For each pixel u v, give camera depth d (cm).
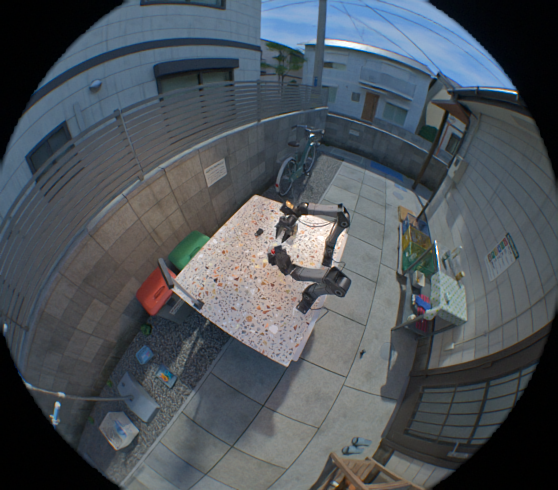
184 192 145.4
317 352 143.5
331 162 390.5
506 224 49.8
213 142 144.7
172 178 125.4
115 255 98.2
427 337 124.9
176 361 128.8
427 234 206.1
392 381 114.9
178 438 72.6
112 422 50.8
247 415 102.8
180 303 140.2
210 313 94.4
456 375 55.6
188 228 171.1
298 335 88.6
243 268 114.8
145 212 114.6
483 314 59.1
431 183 359.1
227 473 52.3
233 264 116.4
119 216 92.2
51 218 38.5
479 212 93.8
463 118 122.7
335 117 396.5
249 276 111.2
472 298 80.8
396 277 194.1
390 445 54.9
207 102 113.7
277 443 83.7
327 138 461.5
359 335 151.9
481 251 84.1
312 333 155.7
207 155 148.5
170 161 120.3
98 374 78.7
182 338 145.0
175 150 116.0
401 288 183.8
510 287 36.0
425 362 104.7
